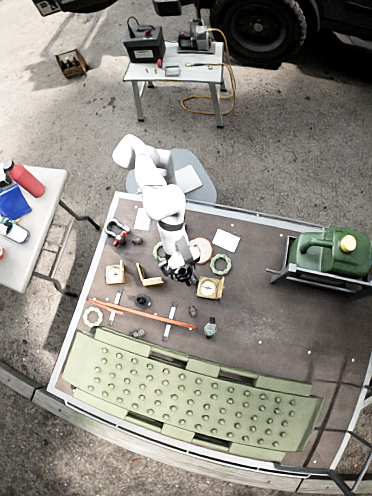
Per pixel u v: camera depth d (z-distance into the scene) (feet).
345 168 4.304
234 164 5.551
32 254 3.860
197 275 3.259
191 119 6.407
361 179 4.055
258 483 2.725
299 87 5.382
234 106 6.025
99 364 3.074
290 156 5.019
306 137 4.957
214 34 5.793
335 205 4.237
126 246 3.794
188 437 2.327
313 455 1.707
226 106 6.121
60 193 4.132
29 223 4.079
